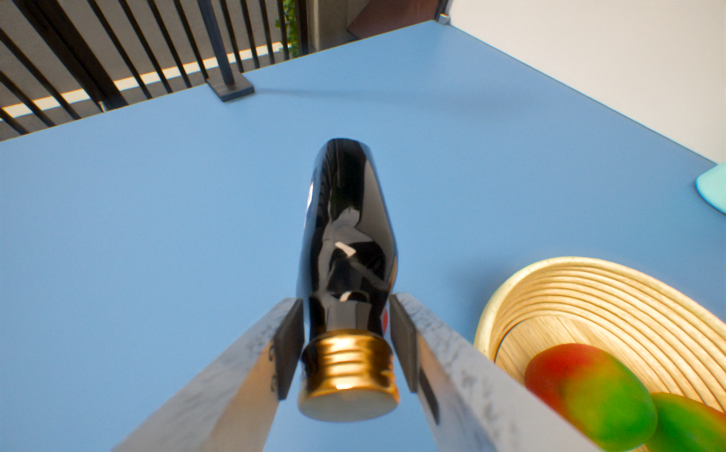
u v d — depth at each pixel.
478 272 0.307
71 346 0.236
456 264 0.310
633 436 0.157
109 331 0.245
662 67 0.447
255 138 0.398
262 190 0.346
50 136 0.368
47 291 0.259
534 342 0.259
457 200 0.363
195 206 0.325
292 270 0.290
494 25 0.605
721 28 0.387
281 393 0.068
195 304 0.263
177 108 0.421
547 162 0.421
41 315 0.247
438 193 0.368
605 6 0.462
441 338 0.061
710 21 0.391
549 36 0.540
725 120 0.423
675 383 0.243
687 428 0.180
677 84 0.443
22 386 0.218
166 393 0.223
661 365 0.251
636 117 0.500
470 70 0.561
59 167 0.341
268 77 0.488
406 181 0.375
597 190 0.395
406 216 0.342
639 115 0.496
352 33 1.181
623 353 0.260
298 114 0.437
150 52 0.924
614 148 0.454
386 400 0.074
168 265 0.283
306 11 1.134
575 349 0.206
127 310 0.256
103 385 0.223
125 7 0.815
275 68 0.506
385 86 0.502
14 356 0.229
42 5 0.716
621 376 0.175
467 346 0.056
